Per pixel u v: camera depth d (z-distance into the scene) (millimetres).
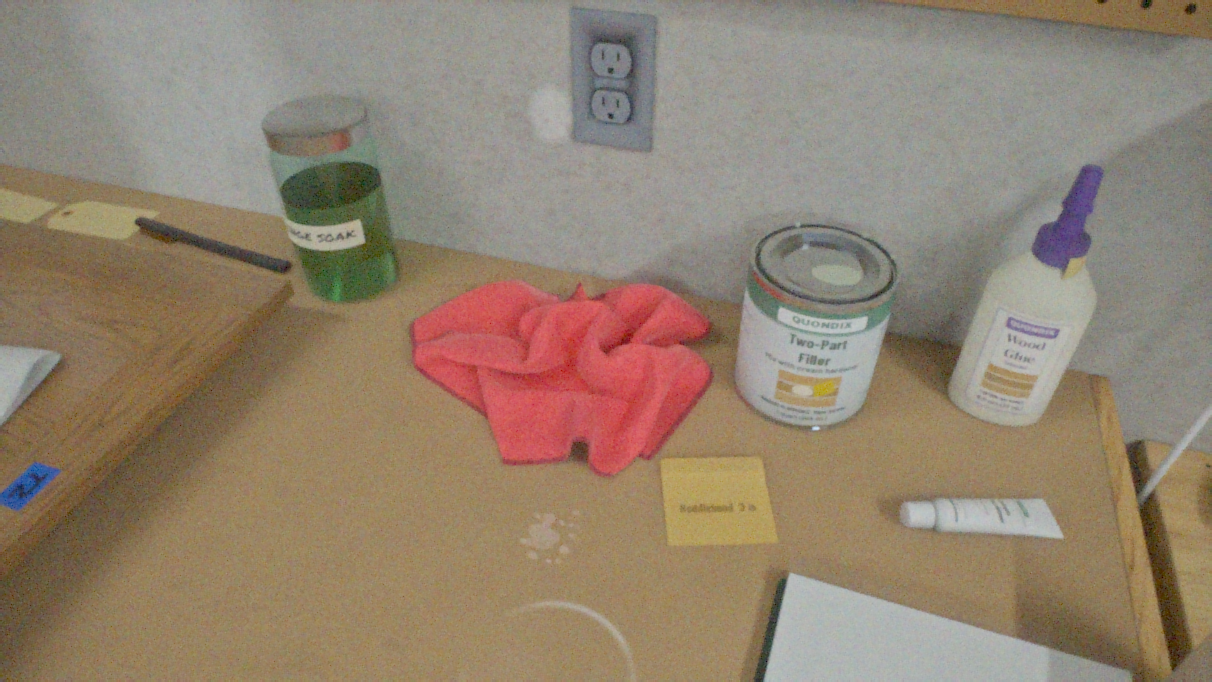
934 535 543
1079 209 511
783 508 562
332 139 647
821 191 649
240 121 807
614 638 487
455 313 720
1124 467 587
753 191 669
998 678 449
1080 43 520
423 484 581
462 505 566
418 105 725
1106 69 525
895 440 611
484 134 722
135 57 799
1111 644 478
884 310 559
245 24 730
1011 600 503
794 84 602
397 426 627
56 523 503
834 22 564
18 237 741
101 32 793
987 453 600
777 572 522
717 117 639
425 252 815
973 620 493
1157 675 462
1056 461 593
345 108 681
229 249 801
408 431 622
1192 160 541
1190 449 679
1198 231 569
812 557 531
